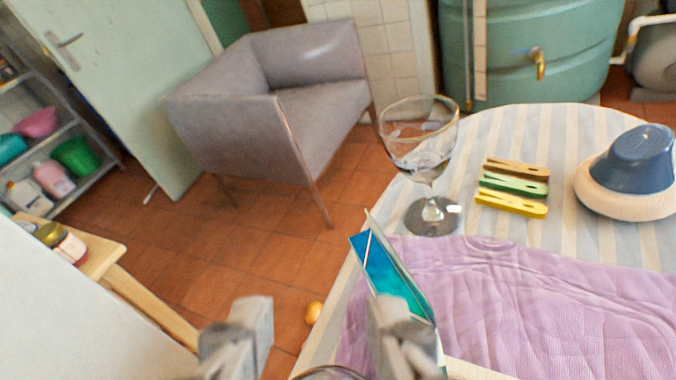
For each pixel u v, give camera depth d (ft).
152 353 1.893
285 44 5.630
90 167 8.760
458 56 5.279
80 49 5.561
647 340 0.879
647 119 5.072
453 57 5.403
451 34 5.184
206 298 5.211
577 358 0.897
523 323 0.996
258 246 5.667
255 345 0.334
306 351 1.138
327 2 5.815
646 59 4.872
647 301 0.939
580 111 1.544
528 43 4.525
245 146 4.781
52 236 2.446
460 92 5.674
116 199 8.285
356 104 5.493
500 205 1.292
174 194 7.280
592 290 1.001
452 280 1.156
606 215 1.156
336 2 5.748
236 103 4.249
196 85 5.306
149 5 6.501
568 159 1.373
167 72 6.928
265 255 5.474
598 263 1.049
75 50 5.501
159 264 6.102
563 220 1.191
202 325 4.877
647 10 5.624
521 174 1.373
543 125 1.553
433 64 5.907
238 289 5.146
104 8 5.826
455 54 5.321
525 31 4.438
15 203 7.349
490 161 1.472
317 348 1.134
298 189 6.419
